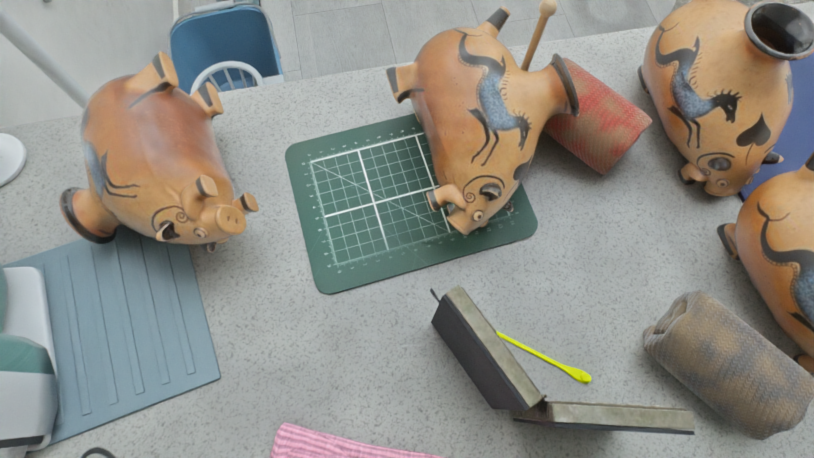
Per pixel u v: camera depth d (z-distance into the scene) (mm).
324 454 315
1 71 655
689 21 360
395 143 406
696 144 364
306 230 377
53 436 321
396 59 1542
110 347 343
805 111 426
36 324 337
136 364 337
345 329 354
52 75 617
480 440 329
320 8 1613
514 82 325
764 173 402
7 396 282
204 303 358
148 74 327
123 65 1040
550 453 327
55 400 319
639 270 374
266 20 1277
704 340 303
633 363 349
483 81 320
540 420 289
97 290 355
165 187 299
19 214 380
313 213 382
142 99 317
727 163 355
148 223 306
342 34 1575
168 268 363
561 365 345
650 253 379
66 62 818
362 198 388
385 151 403
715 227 388
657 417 247
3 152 380
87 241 370
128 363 339
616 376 345
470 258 375
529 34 1590
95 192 316
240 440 325
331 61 1535
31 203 384
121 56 1038
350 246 373
